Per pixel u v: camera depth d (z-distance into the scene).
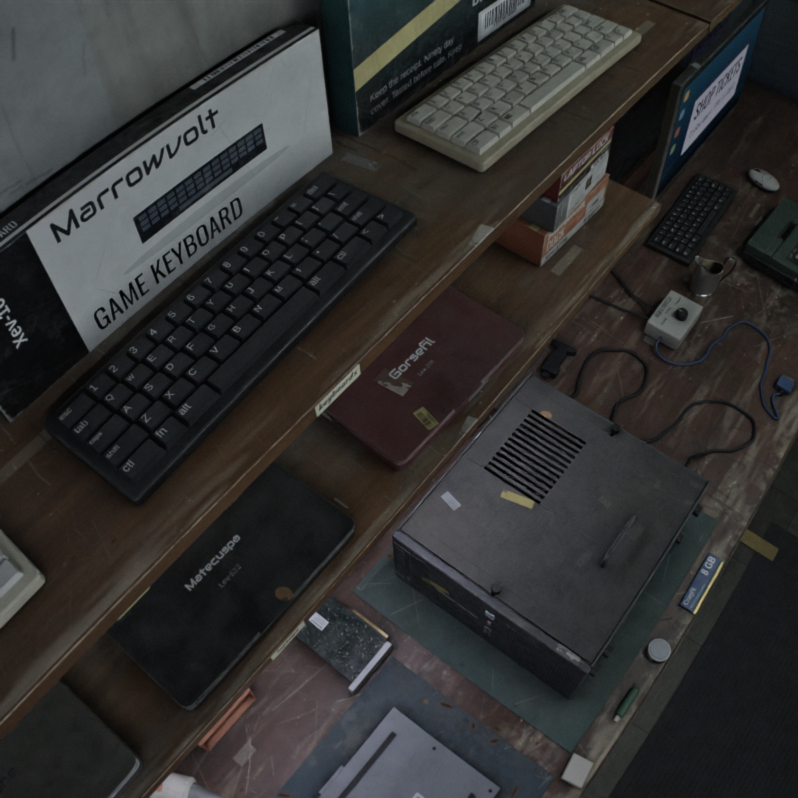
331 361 0.706
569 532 1.324
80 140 0.650
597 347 1.781
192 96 0.684
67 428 0.648
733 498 1.551
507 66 0.936
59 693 0.857
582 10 1.020
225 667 0.877
